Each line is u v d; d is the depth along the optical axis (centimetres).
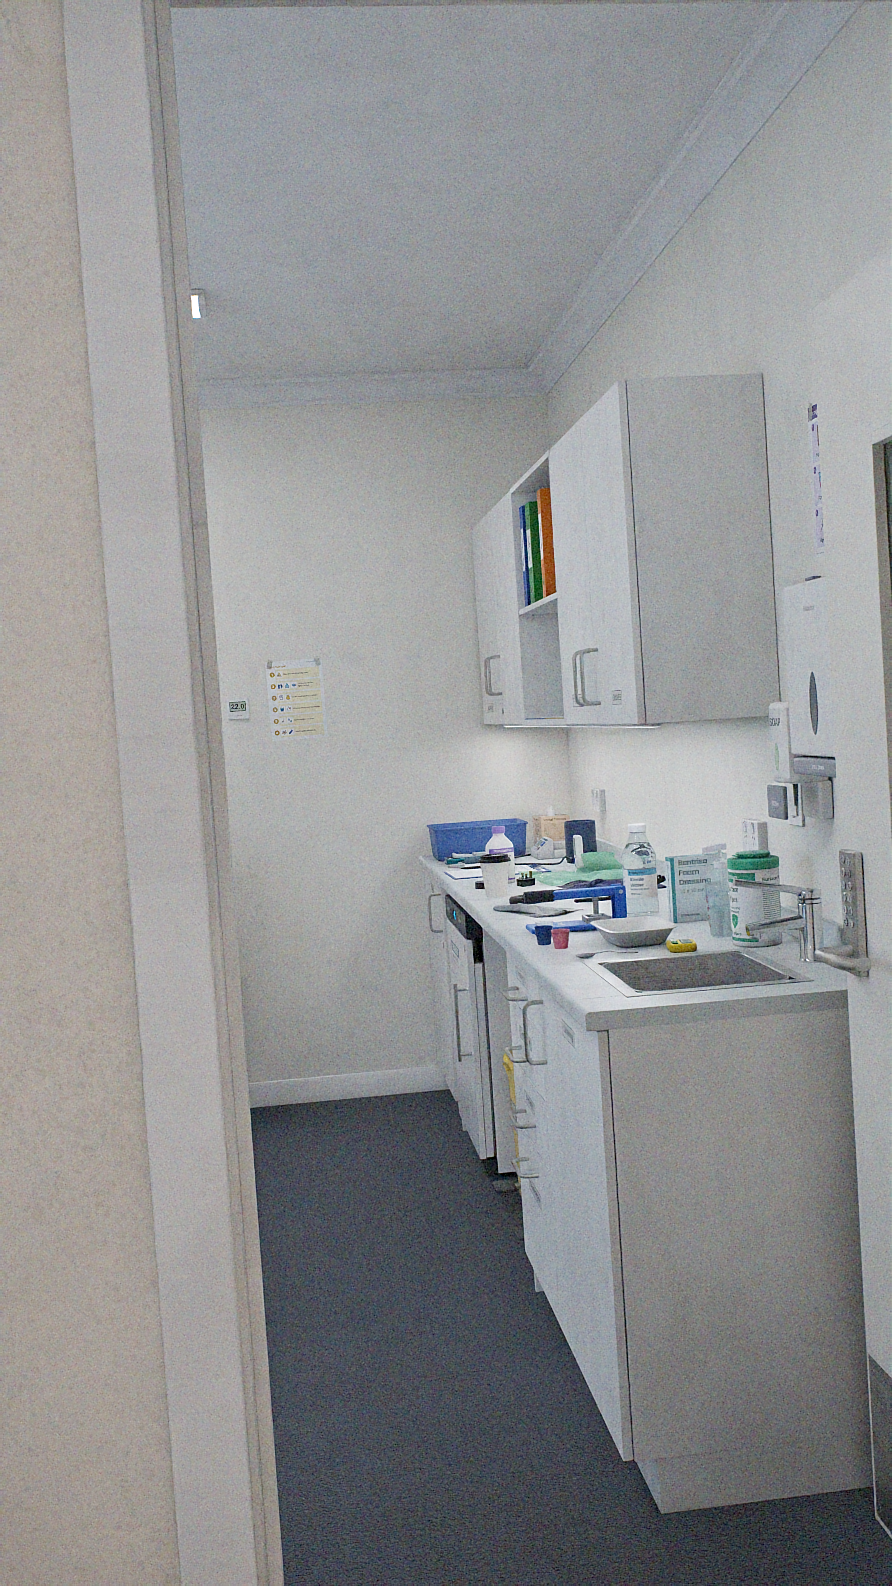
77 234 116.1
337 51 278.6
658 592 315.7
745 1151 256.8
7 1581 119.7
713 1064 255.5
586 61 290.0
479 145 329.4
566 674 390.2
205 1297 118.8
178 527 116.2
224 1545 119.8
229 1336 119.2
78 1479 120.0
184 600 116.5
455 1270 376.7
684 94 308.8
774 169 301.2
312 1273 381.0
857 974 237.5
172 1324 118.6
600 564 341.1
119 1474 120.4
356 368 530.7
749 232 318.8
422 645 553.2
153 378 115.5
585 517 353.8
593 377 475.6
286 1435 295.1
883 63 247.3
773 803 297.8
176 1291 118.5
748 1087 256.4
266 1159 483.9
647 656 316.0
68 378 116.5
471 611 554.9
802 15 270.2
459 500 552.7
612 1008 254.5
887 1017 230.7
